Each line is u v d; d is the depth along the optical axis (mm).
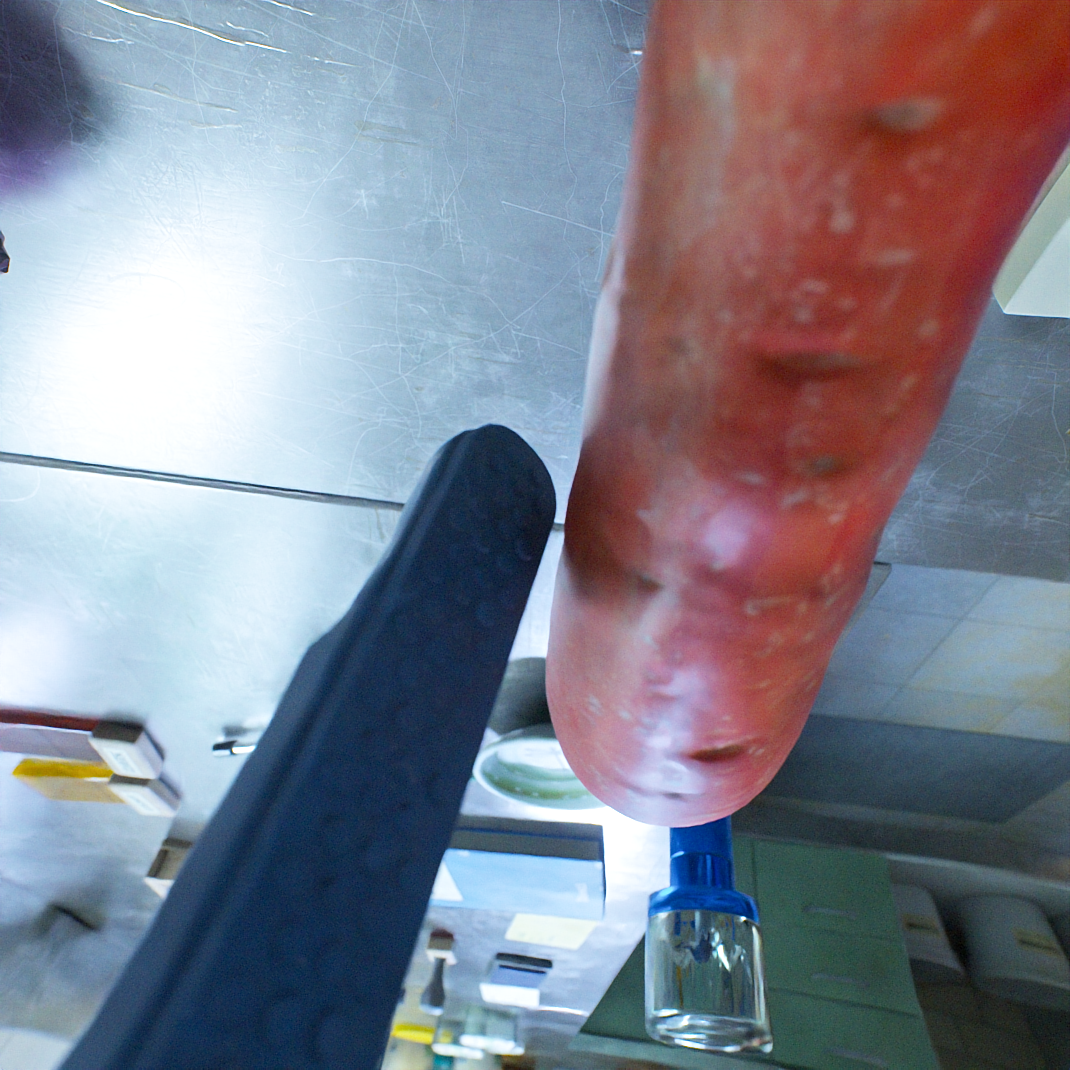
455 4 165
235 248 214
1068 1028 2578
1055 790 2201
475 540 86
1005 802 2287
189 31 177
